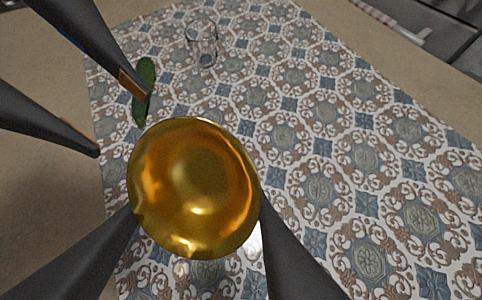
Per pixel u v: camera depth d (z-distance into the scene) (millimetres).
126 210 118
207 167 140
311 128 441
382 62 521
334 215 355
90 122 486
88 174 421
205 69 547
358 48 552
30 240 367
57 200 399
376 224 344
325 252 329
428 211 350
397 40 555
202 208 146
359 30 586
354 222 348
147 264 336
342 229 344
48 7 103
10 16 718
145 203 121
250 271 323
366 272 314
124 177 412
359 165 395
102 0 750
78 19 105
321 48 559
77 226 373
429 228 338
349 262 321
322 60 537
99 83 546
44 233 371
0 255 359
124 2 738
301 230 347
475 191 362
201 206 146
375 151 407
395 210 353
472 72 625
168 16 679
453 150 399
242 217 120
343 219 351
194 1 714
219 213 141
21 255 357
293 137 433
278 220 106
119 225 108
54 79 564
